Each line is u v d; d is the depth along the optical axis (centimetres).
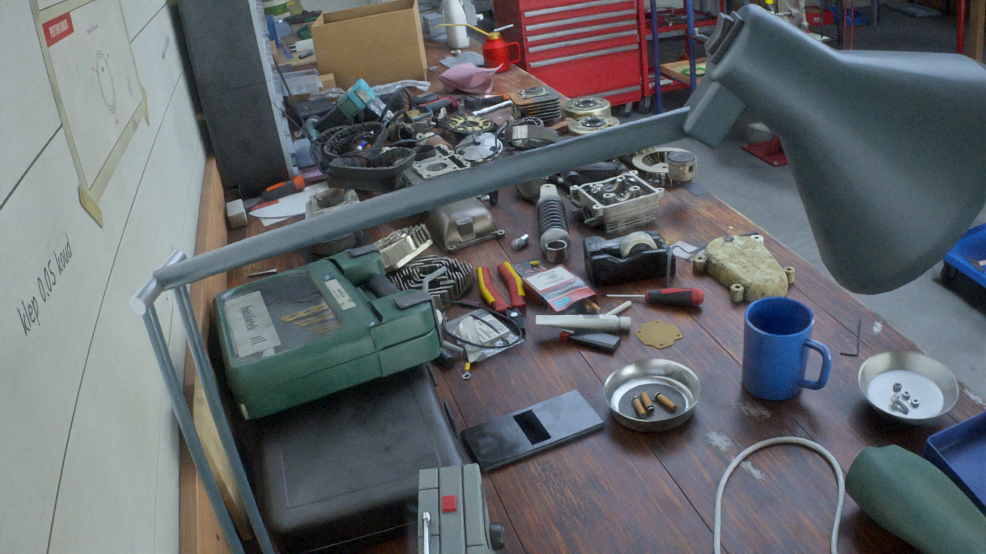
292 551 69.6
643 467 78.0
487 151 144.1
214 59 140.9
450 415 83.6
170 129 113.4
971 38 371.1
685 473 76.3
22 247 43.0
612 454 80.4
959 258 238.8
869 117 28.0
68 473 41.3
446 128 166.6
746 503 71.3
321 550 70.7
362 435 78.9
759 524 68.7
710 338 95.8
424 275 110.9
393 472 73.5
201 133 151.8
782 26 28.8
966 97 26.7
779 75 28.7
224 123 147.6
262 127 150.7
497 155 145.3
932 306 239.3
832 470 72.9
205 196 130.7
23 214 44.3
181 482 67.0
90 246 58.8
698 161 368.0
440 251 125.3
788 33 28.7
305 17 350.3
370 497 70.6
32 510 34.4
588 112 167.5
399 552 71.9
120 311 63.7
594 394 89.5
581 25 394.5
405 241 115.1
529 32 387.7
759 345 80.7
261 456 77.6
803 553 64.6
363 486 72.2
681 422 81.7
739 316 99.0
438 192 35.2
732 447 78.5
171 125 115.1
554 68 401.5
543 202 126.6
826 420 79.4
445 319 106.0
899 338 89.6
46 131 52.2
